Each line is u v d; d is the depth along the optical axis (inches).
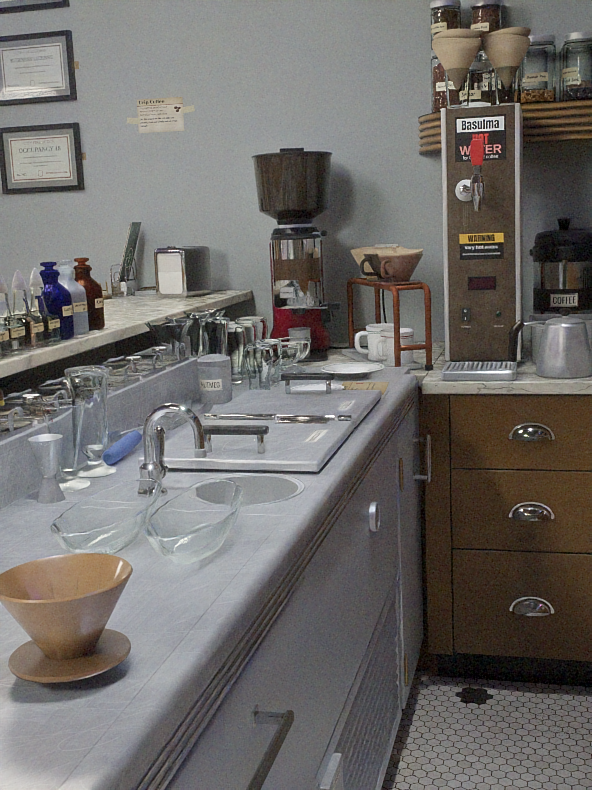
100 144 122.05
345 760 59.77
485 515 91.21
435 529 92.62
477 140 86.18
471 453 90.44
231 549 43.77
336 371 88.45
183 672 32.10
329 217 116.88
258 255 119.83
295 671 46.45
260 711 39.78
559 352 87.38
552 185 110.18
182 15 116.61
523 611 91.03
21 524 48.82
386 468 74.07
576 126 99.30
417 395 92.23
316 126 115.25
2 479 51.89
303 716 48.02
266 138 116.93
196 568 41.57
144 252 123.30
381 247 107.37
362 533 64.27
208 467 57.20
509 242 92.24
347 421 65.96
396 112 112.77
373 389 81.75
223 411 71.26
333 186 116.08
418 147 112.91
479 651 93.82
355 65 112.90
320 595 52.17
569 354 87.14
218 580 40.08
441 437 90.84
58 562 33.92
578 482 88.59
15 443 53.16
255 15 114.56
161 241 122.49
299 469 55.88
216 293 116.98
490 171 91.47
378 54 112.06
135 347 110.79
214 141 118.51
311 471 55.91
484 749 84.25
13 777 26.34
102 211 123.63
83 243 125.05
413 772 81.26
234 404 73.76
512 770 80.93
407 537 84.71
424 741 85.93
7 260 128.05
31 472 54.83
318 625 51.72
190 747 32.85
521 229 96.03
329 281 118.32
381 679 72.40
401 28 110.93
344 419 66.42
